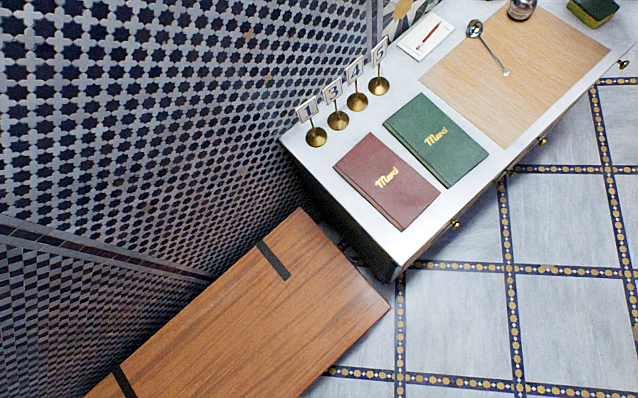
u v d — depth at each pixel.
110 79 0.523
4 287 0.668
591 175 1.650
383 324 1.568
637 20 0.923
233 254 1.299
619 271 1.513
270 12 0.636
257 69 0.715
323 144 0.928
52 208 0.615
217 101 0.703
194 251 1.079
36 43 0.430
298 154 0.929
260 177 1.034
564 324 1.479
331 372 1.536
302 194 1.341
